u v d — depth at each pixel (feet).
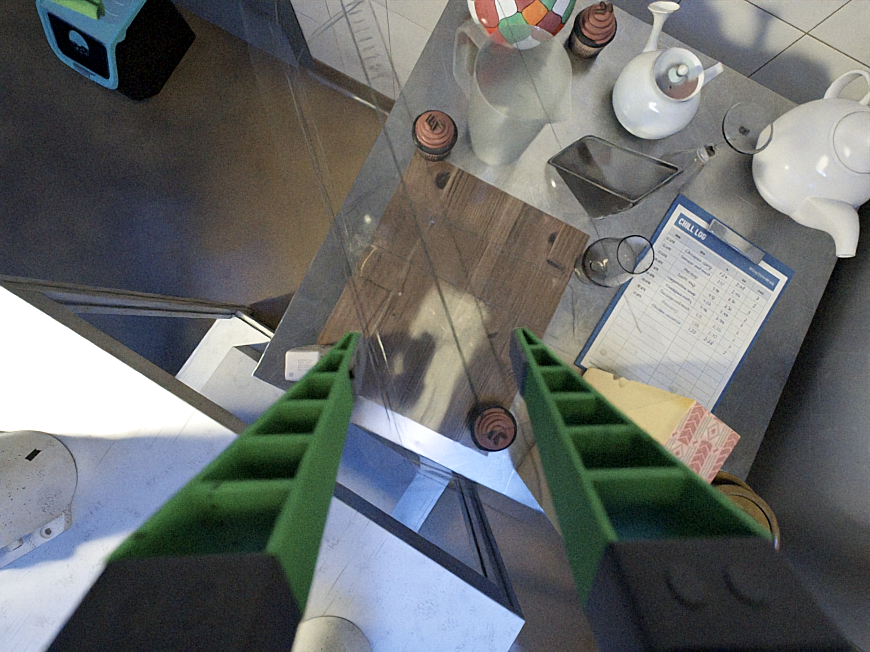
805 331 1.969
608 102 1.949
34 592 1.752
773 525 1.520
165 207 4.579
